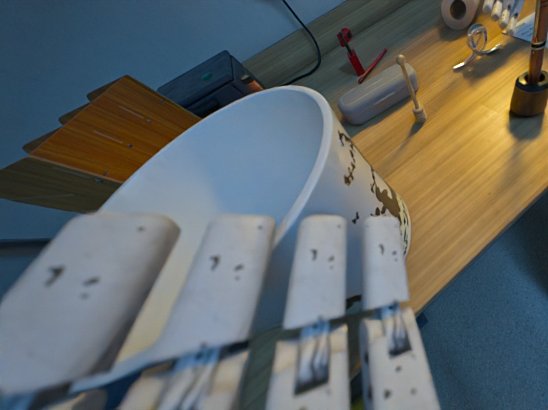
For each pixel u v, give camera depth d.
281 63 0.555
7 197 0.170
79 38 0.371
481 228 0.216
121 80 0.235
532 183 0.227
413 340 0.052
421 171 0.278
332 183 0.101
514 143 0.262
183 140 0.157
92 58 0.391
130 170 0.208
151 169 0.146
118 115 0.218
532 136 0.260
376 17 0.628
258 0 0.474
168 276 0.136
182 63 0.462
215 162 0.175
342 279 0.054
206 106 0.331
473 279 0.941
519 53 0.359
